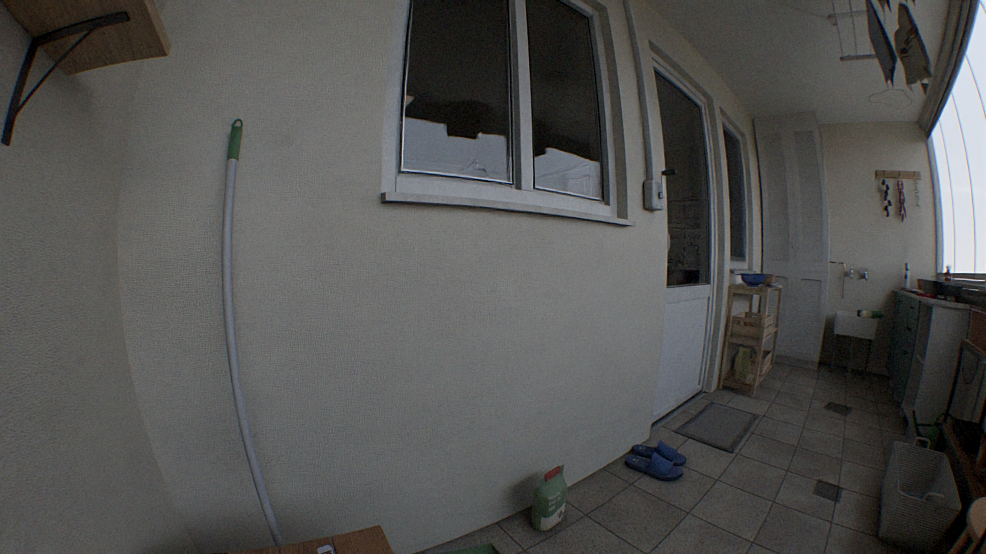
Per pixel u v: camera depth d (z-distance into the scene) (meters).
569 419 1.232
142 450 0.454
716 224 1.997
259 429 0.665
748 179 2.414
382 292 0.808
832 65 1.179
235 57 0.520
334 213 0.723
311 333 0.723
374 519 0.844
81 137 0.246
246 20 0.506
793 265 2.384
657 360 1.557
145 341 0.500
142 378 0.496
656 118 1.394
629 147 1.278
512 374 1.054
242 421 0.548
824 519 0.695
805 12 0.874
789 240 2.393
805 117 1.986
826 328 2.338
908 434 0.834
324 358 0.745
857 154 1.778
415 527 0.921
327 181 0.703
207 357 0.590
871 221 1.788
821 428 1.309
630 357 1.410
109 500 0.272
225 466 0.615
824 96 1.593
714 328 2.102
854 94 1.329
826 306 2.321
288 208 0.663
